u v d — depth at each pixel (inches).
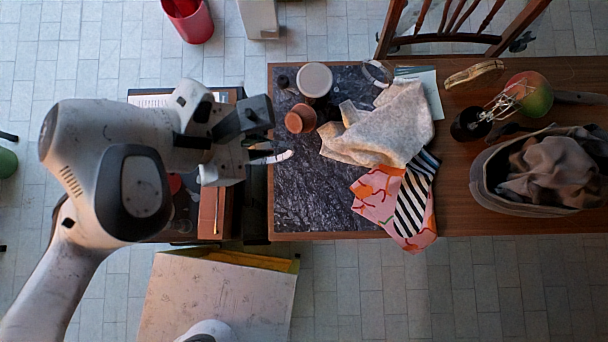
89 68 70.71
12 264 64.67
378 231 36.59
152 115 18.63
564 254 65.11
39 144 16.42
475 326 63.10
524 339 62.77
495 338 62.79
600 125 38.42
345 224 36.65
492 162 36.51
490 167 36.81
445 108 38.70
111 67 70.75
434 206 37.00
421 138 37.26
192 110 19.10
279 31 72.04
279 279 38.61
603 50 71.50
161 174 17.24
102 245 17.46
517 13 72.76
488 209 36.96
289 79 39.15
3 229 65.66
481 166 34.19
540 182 32.07
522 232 36.59
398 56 53.12
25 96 69.76
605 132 36.62
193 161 20.08
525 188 33.16
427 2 42.53
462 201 37.09
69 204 17.75
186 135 18.88
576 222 36.76
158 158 17.60
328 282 64.26
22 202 66.46
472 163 36.86
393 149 35.55
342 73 39.27
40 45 71.47
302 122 35.25
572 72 39.38
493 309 63.56
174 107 19.99
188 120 19.10
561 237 65.60
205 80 70.35
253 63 70.93
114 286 64.09
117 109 17.28
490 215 36.86
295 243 65.35
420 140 37.22
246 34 70.08
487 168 36.69
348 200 37.04
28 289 16.73
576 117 38.56
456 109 38.68
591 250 65.23
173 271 38.73
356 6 72.95
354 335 62.83
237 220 41.93
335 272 64.54
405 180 36.50
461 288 64.13
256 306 38.16
